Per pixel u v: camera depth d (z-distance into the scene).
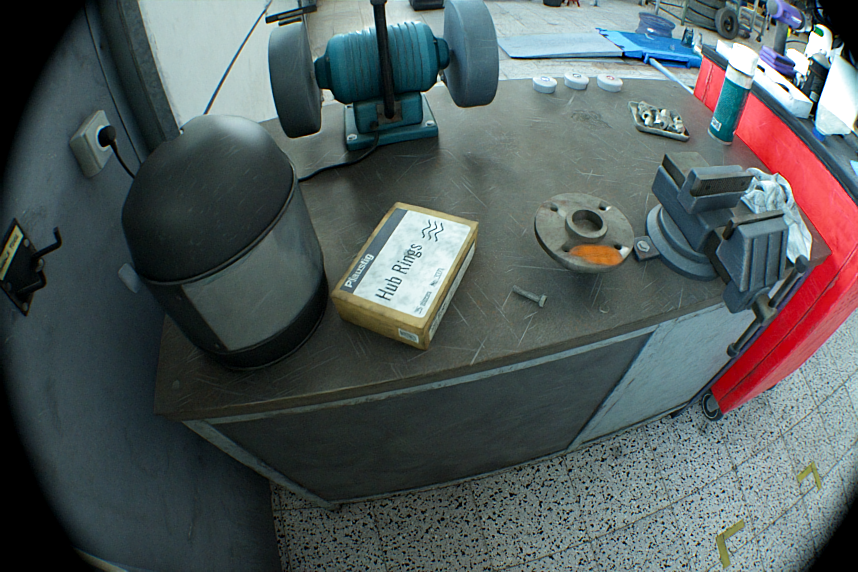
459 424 0.702
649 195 0.657
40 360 0.352
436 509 1.133
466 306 0.531
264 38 1.786
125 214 0.309
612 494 1.127
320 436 0.622
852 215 0.523
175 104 0.813
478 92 0.667
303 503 1.133
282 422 0.555
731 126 0.735
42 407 0.331
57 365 0.392
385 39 0.563
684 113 0.850
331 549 1.045
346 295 0.483
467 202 0.646
